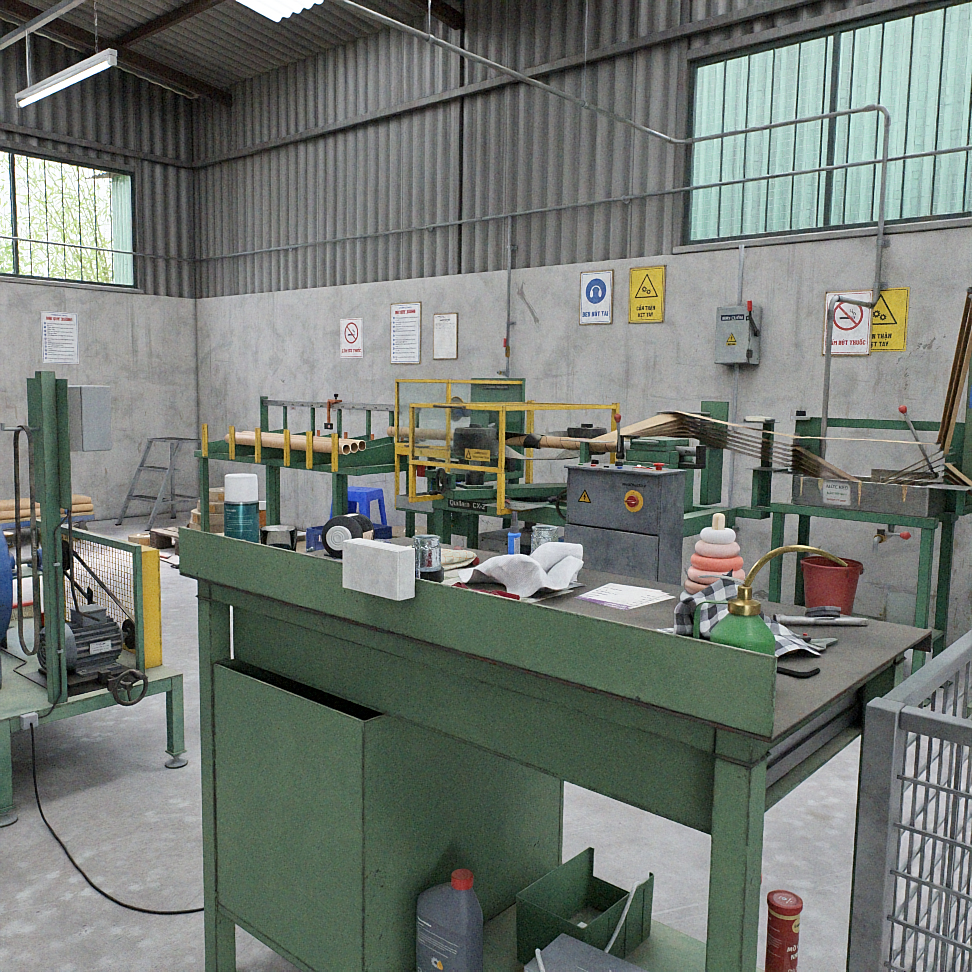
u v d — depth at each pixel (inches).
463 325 240.98
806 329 180.11
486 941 65.90
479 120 232.24
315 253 281.27
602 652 43.19
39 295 285.32
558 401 222.02
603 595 63.06
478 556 76.89
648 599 62.08
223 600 66.50
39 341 286.51
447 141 241.33
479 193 234.09
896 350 169.07
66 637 106.97
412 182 251.09
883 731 33.95
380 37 253.88
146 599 111.91
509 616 46.93
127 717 128.40
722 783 40.34
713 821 40.78
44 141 283.29
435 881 63.37
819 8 174.89
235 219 307.57
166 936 78.04
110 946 76.55
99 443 99.80
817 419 157.01
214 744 68.95
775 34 179.84
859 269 172.53
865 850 34.73
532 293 224.89
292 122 283.02
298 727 61.56
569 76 213.08
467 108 234.65
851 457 176.12
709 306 193.60
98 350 301.03
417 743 60.78
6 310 278.34
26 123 279.07
